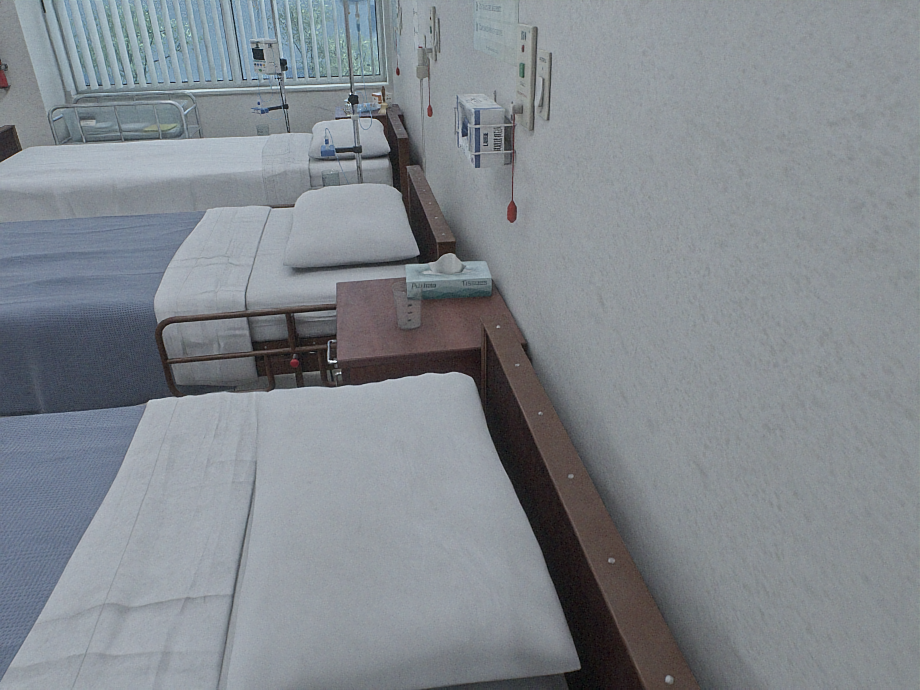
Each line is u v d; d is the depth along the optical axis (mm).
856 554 533
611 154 958
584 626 888
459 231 2436
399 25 3972
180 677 816
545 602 805
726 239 679
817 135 534
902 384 472
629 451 992
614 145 944
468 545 847
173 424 1276
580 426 1217
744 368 668
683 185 758
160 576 952
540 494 1065
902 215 458
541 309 1411
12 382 1864
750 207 633
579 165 1096
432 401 1144
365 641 759
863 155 488
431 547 844
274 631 761
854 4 484
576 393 1223
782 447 618
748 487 681
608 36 930
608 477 1093
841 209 515
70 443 1249
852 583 541
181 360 1865
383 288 1776
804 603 606
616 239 968
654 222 840
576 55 1063
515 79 1451
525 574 828
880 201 476
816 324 556
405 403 1133
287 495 928
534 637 773
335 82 4993
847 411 529
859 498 524
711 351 729
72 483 1147
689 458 804
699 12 691
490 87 1705
